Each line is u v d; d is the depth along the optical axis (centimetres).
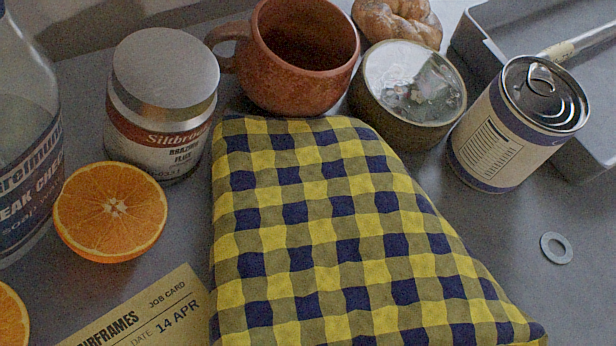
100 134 49.9
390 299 44.6
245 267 43.5
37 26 58.0
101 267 44.6
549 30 72.7
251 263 43.7
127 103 42.1
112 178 44.7
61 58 63.1
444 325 44.2
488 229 56.1
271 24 56.6
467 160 56.2
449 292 45.4
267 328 42.0
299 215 46.0
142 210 44.2
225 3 70.8
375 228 46.5
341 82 52.2
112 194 44.1
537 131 50.4
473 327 44.5
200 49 44.6
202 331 44.1
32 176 36.8
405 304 44.6
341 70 50.8
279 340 41.9
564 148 60.2
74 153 48.5
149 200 44.7
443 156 59.0
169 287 44.9
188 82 42.9
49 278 43.3
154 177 47.7
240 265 43.5
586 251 58.0
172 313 44.2
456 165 57.5
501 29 70.4
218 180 47.7
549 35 72.3
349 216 46.5
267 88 51.3
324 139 50.8
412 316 44.3
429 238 47.2
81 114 50.3
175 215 48.2
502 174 55.3
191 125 43.9
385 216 47.1
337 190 47.6
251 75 51.5
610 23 73.4
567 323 53.5
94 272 44.3
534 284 54.5
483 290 46.8
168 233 47.3
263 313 42.4
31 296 42.4
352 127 52.2
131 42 43.2
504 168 54.6
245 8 73.7
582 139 65.0
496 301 47.1
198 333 44.0
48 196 40.7
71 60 52.6
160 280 45.0
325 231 45.8
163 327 43.6
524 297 53.6
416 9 64.4
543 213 58.9
